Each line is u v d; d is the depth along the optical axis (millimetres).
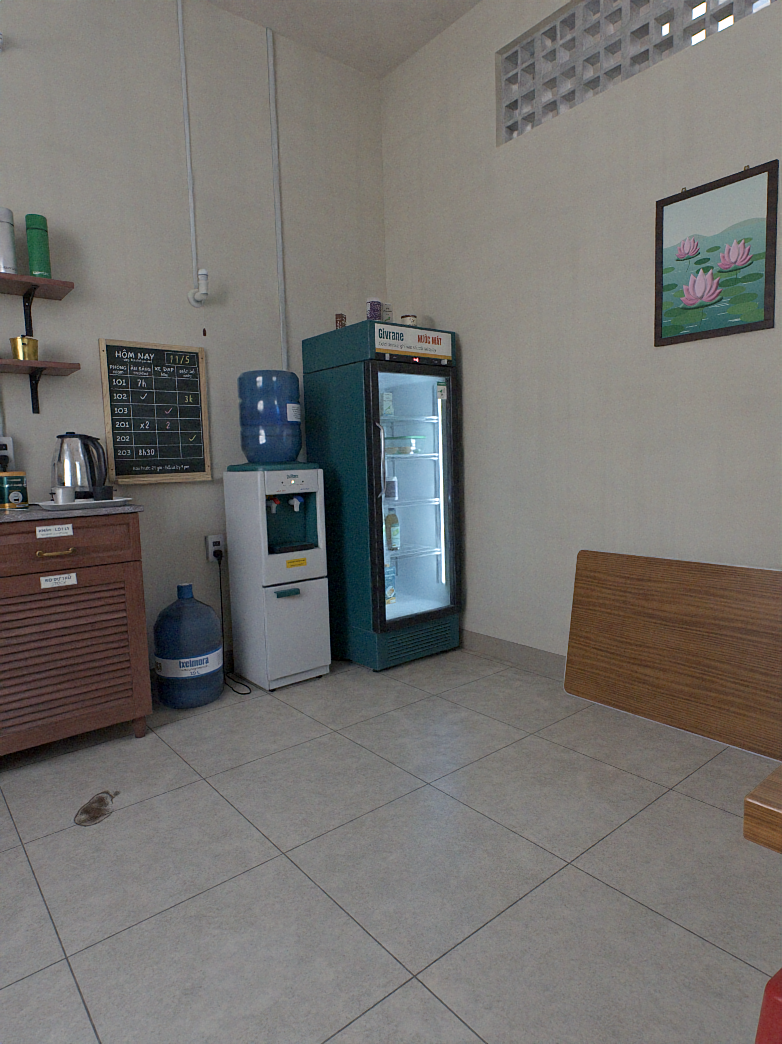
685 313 2202
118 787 1930
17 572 1962
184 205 2721
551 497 2719
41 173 2372
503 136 2801
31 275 2269
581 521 2613
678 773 1910
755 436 2070
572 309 2560
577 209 2503
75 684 2091
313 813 1755
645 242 2300
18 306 2349
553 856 1536
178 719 2429
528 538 2836
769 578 2019
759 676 2016
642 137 2276
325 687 2721
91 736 2301
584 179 2468
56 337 2435
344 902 1399
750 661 2040
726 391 2128
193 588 2844
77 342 2483
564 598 2712
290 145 3028
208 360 2828
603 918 1327
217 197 2812
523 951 1246
